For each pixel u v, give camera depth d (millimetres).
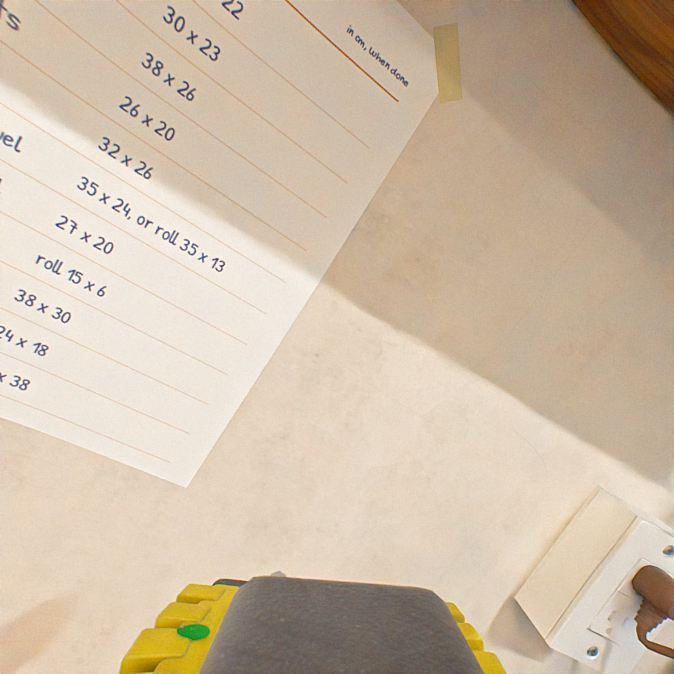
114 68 219
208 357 269
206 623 106
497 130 271
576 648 359
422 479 333
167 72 224
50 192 228
